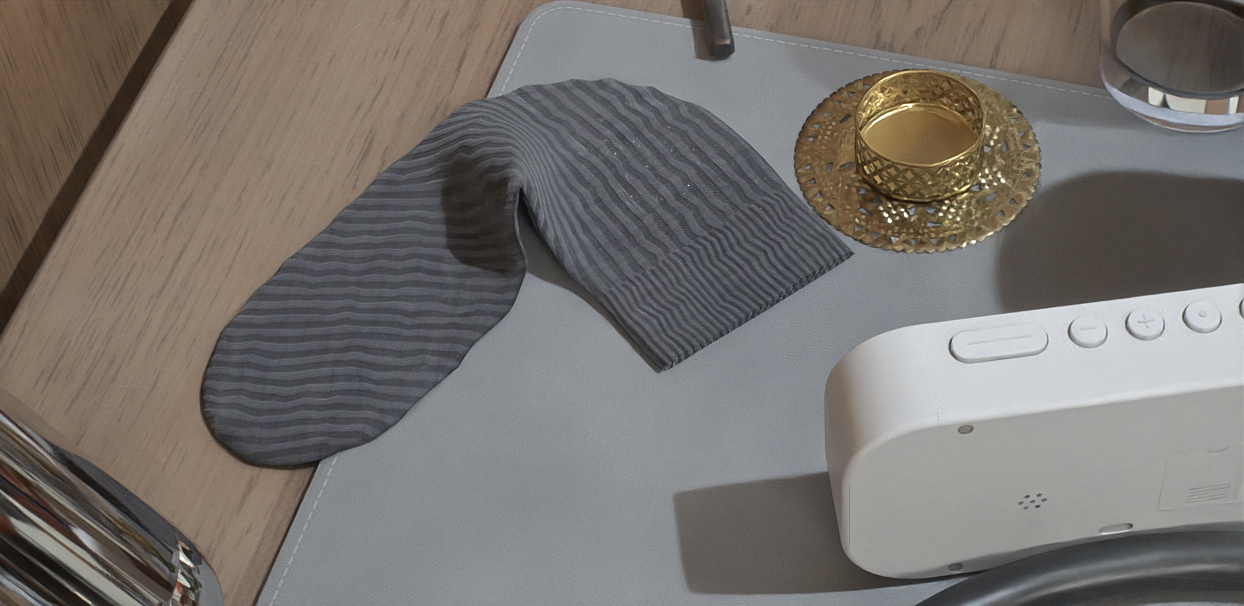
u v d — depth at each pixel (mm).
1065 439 598
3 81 781
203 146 778
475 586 660
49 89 813
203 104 790
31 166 812
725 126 755
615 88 769
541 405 697
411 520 675
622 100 765
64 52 818
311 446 690
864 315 708
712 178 740
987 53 776
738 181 739
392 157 768
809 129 755
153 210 762
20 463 573
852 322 707
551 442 688
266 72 797
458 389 703
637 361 704
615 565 660
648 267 721
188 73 800
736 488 673
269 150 775
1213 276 706
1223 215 721
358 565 667
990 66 772
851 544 628
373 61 796
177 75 800
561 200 734
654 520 669
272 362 714
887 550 632
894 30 786
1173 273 708
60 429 710
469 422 695
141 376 720
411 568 665
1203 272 708
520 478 681
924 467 602
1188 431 601
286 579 666
